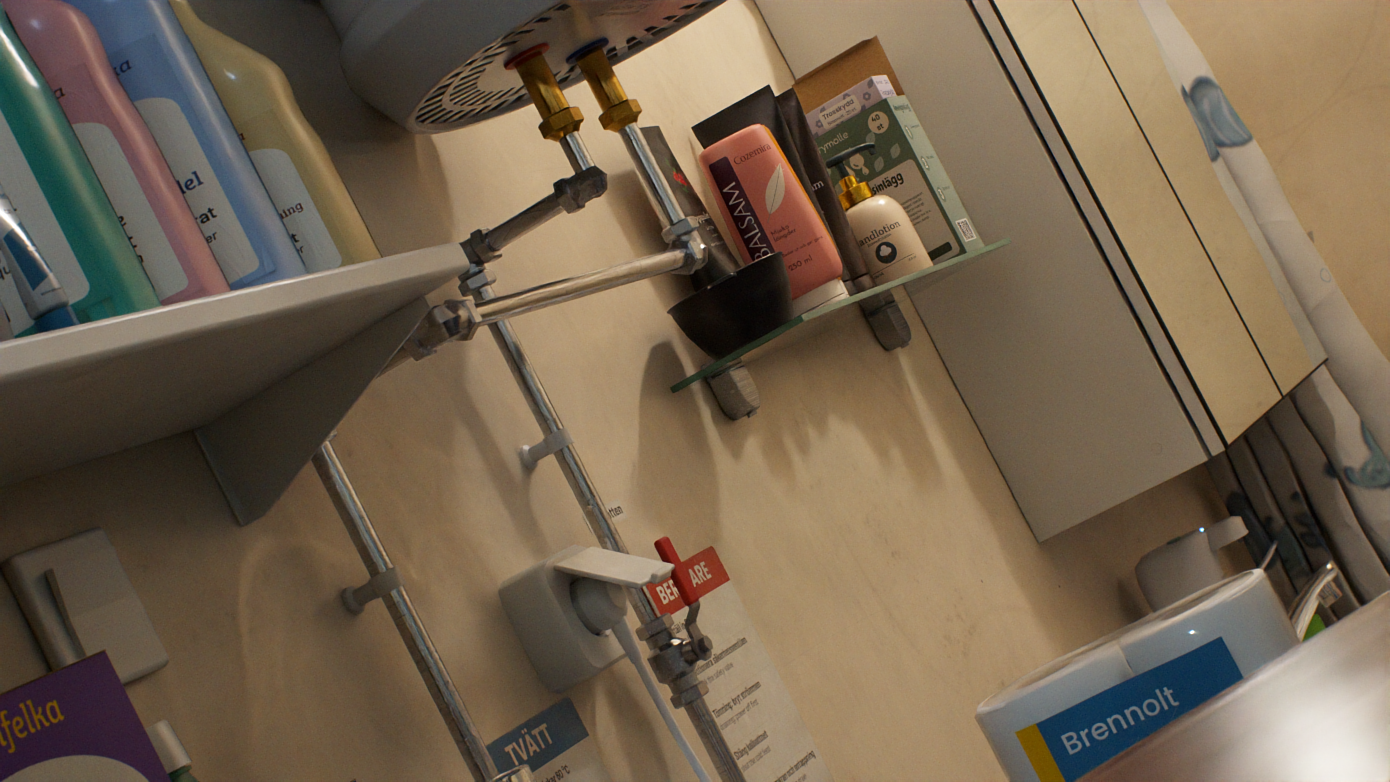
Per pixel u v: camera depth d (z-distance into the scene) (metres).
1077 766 1.738
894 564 2.331
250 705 1.470
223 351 1.310
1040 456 2.650
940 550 2.437
